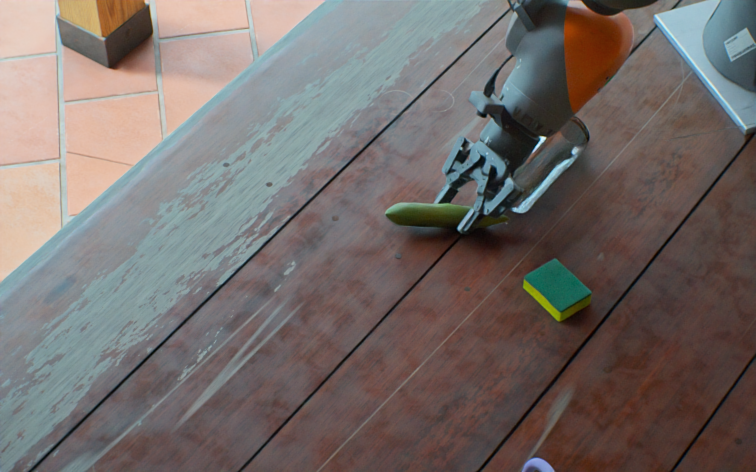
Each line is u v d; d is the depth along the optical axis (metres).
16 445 2.123
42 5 3.975
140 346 2.233
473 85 2.579
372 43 2.650
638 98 2.552
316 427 2.137
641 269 2.312
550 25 2.242
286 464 2.098
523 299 2.279
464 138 2.371
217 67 3.805
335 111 2.543
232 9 3.947
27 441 2.128
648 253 2.332
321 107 2.550
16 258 3.411
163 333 2.248
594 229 2.366
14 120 3.698
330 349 2.226
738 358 2.201
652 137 2.492
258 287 2.303
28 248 3.430
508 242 2.351
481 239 2.356
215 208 2.407
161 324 2.259
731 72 2.547
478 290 2.291
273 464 2.098
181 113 3.702
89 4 3.693
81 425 2.145
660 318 2.251
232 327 2.254
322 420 2.144
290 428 2.136
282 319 2.263
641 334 2.233
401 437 2.124
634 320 2.250
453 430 2.130
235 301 2.286
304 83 2.588
